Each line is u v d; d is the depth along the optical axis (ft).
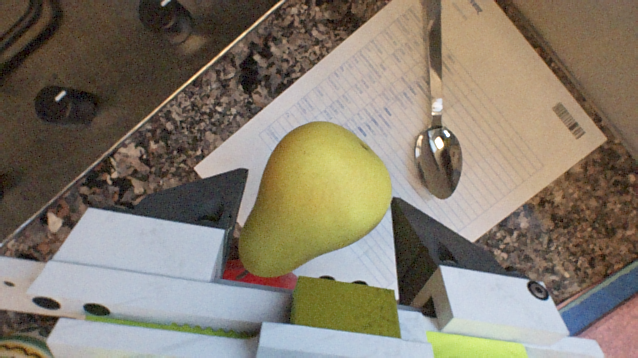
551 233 1.036
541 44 1.025
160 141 1.094
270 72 1.065
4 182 1.109
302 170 0.515
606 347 1.011
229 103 1.076
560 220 1.033
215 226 0.401
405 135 1.046
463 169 1.040
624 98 0.904
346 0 1.042
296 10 1.052
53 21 1.078
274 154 0.566
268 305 0.334
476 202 1.042
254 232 0.596
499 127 1.029
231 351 0.300
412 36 1.033
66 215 1.123
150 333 0.295
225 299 0.328
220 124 1.081
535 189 1.030
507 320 0.390
